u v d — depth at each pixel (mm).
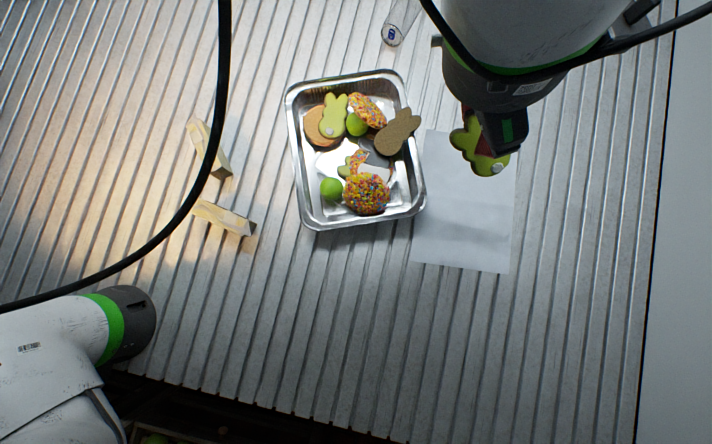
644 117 598
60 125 604
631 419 521
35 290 559
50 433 281
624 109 601
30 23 636
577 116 607
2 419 303
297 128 574
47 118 606
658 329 521
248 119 603
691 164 530
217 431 969
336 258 563
